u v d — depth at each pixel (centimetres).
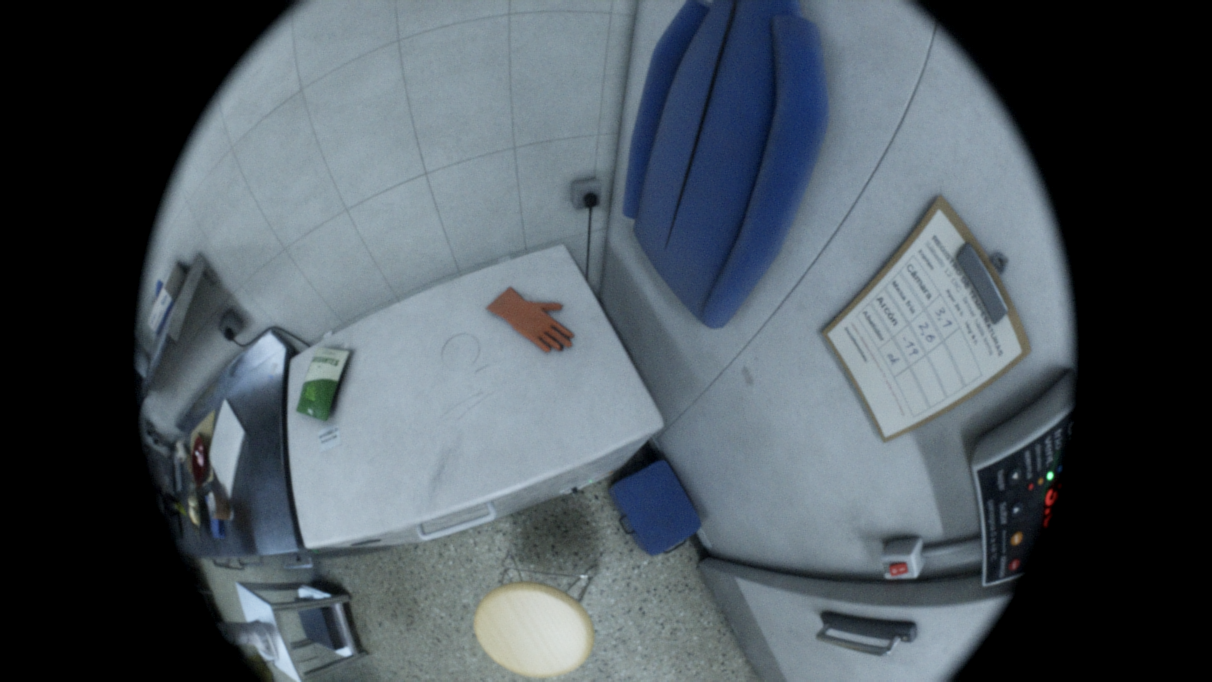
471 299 83.3
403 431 63.8
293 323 67.3
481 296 84.1
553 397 72.2
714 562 114.9
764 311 57.3
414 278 88.3
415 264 84.0
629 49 51.5
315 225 50.9
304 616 55.6
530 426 68.4
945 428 23.4
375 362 71.1
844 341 39.8
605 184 93.3
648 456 152.4
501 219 87.6
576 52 48.7
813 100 20.6
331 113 31.0
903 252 24.8
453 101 48.2
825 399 48.2
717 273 55.0
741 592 86.7
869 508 39.7
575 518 134.9
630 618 111.4
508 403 70.4
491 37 37.2
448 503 57.7
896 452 33.3
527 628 58.4
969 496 17.0
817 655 43.7
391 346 74.0
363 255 69.4
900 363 30.1
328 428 60.0
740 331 66.7
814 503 55.8
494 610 59.9
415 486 58.2
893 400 32.4
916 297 25.0
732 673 91.6
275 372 62.5
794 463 60.7
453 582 110.7
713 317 58.2
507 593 63.1
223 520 28.7
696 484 118.5
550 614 61.5
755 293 57.9
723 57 27.2
